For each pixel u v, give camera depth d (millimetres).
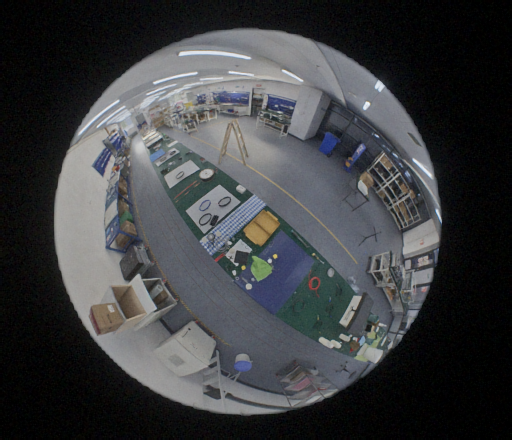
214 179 1460
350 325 531
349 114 2654
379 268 1411
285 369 798
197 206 1257
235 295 1550
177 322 1199
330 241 2022
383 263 1300
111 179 1638
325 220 2232
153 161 1695
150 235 1821
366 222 2354
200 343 804
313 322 768
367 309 562
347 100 1042
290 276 1003
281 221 1253
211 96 4791
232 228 1182
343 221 2270
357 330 457
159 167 1590
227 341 1156
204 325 1260
